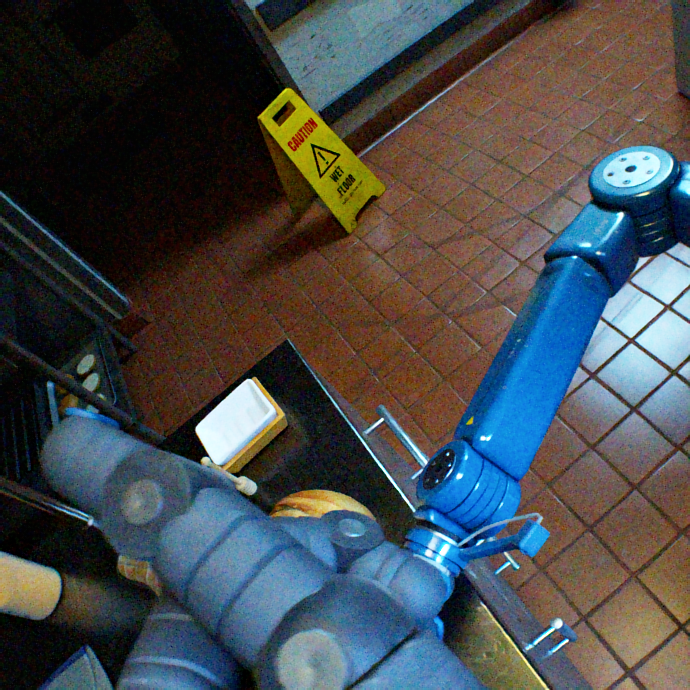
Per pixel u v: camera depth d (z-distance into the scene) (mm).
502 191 2139
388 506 668
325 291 2263
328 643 87
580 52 2416
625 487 1369
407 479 926
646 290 1641
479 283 1945
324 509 617
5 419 2341
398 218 2315
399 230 2270
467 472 516
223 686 102
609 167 657
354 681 84
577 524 1376
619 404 1495
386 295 2106
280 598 96
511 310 1827
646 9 2393
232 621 96
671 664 1106
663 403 1440
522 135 2269
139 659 101
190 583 102
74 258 2368
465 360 1800
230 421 824
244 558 101
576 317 594
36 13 3818
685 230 610
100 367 2242
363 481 701
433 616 148
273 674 88
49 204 3792
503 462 538
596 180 657
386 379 1896
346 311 2152
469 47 2607
